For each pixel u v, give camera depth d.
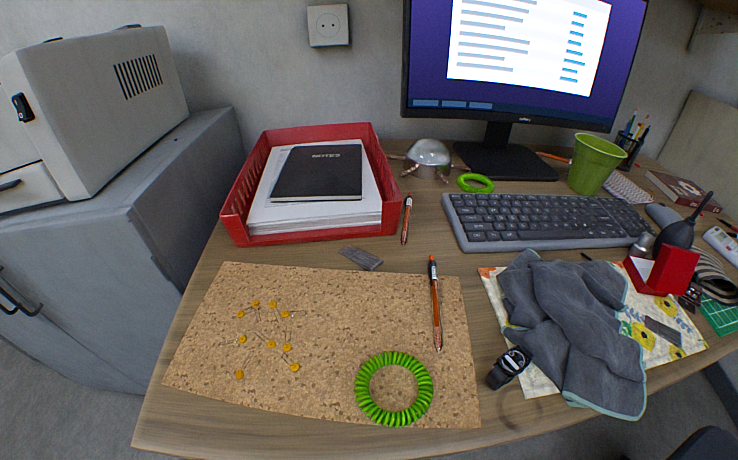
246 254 0.385
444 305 0.310
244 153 0.682
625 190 0.502
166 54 0.430
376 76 0.579
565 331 0.241
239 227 0.364
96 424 0.750
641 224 0.388
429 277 0.328
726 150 0.459
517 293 0.292
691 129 0.563
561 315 0.249
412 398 0.234
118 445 0.711
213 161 0.508
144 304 0.403
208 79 0.546
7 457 0.559
